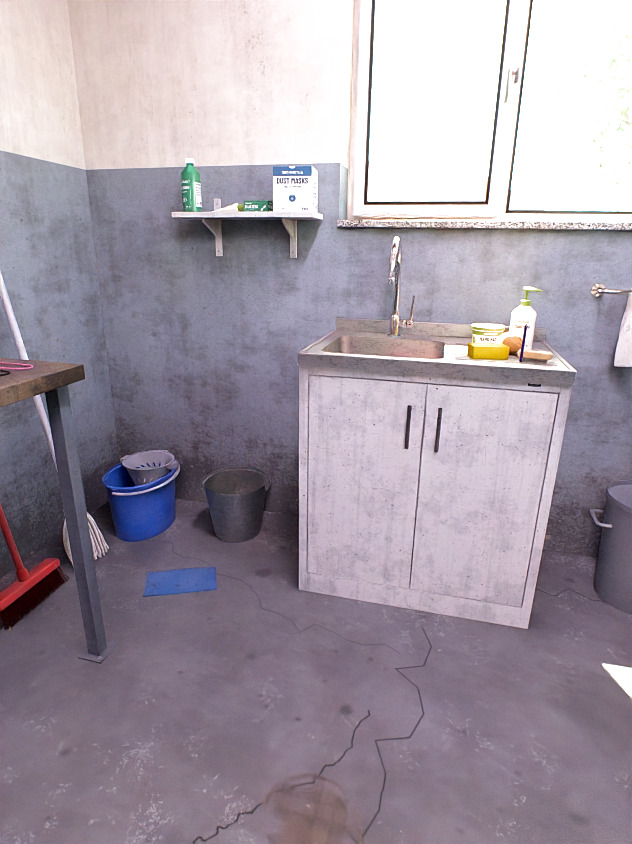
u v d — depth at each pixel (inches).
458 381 58.42
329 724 52.15
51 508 83.04
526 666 60.00
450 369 57.45
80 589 57.28
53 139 75.96
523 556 63.10
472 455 60.72
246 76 72.94
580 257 69.71
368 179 79.02
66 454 51.69
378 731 51.47
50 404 50.23
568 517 81.41
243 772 47.09
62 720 51.89
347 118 75.22
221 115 75.43
